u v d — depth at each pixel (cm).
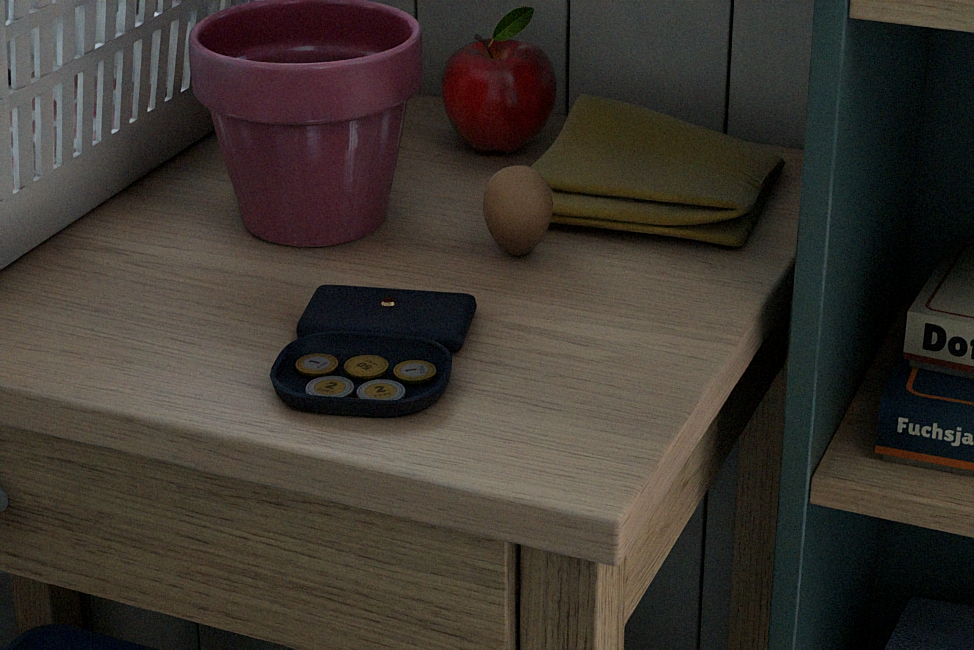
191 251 117.8
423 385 101.9
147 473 102.8
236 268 115.5
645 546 107.3
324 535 99.7
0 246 113.6
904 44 116.7
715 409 103.9
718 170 123.8
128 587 107.2
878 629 145.8
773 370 130.6
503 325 108.6
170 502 103.1
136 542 105.4
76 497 105.8
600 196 120.3
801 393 110.0
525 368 103.9
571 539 91.8
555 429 98.0
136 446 100.7
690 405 100.2
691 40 132.8
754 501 139.9
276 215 117.0
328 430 98.1
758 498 139.7
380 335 105.0
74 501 106.0
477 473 94.2
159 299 111.8
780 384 134.9
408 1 140.3
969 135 126.5
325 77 110.7
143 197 125.4
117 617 180.6
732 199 118.4
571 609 96.6
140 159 126.4
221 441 98.1
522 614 98.1
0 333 108.0
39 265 116.1
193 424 98.8
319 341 105.2
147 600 107.0
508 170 114.5
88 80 117.3
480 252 117.4
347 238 118.4
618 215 117.9
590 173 122.0
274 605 103.3
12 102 110.2
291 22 122.6
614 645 99.9
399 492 94.9
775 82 131.6
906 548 141.8
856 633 140.4
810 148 103.4
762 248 117.7
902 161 123.3
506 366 104.2
